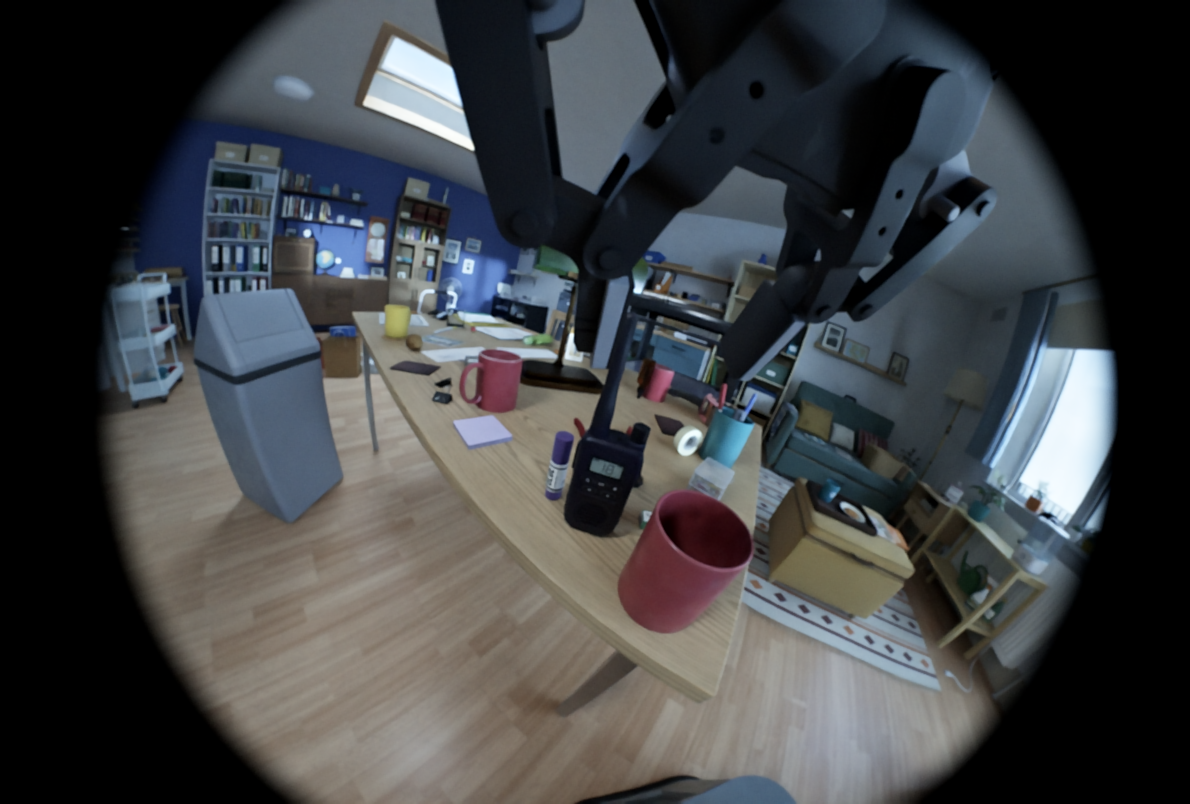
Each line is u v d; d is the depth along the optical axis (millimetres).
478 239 3975
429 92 1406
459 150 2132
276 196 1289
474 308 4554
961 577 635
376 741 217
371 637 434
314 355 639
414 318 978
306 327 612
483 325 1168
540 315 4447
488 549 882
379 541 718
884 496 1549
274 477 506
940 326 1508
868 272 1894
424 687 386
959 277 1151
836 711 395
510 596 735
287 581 414
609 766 319
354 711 250
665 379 719
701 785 208
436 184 2933
